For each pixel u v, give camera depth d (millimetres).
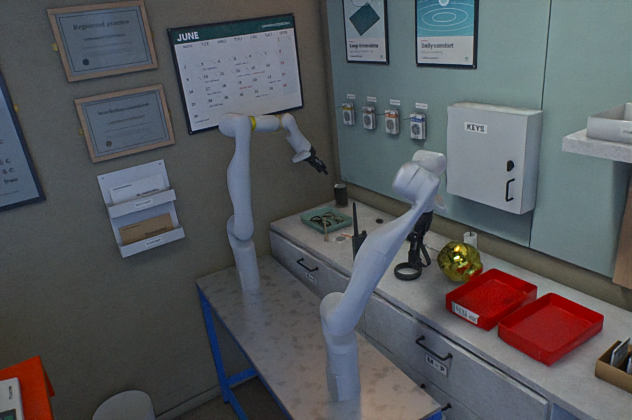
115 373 2171
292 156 2357
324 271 1932
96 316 2047
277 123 1989
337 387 1394
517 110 1458
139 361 2220
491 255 1794
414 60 1788
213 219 2219
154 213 2052
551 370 1231
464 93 1644
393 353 1684
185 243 2176
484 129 1525
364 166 2250
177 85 1955
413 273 1732
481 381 1341
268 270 2180
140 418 2248
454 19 1576
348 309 1279
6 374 1460
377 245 1237
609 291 1447
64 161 1807
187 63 1939
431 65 1717
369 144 2168
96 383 2135
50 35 1668
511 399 1264
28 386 1398
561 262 1554
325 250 1968
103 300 2044
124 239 2004
